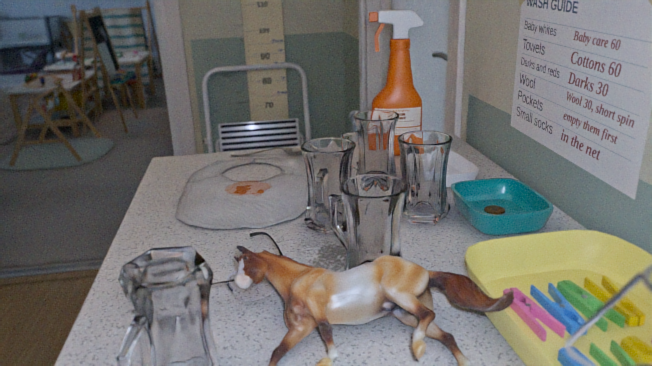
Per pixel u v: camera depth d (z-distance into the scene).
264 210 0.745
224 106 2.291
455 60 1.047
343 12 2.213
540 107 0.780
